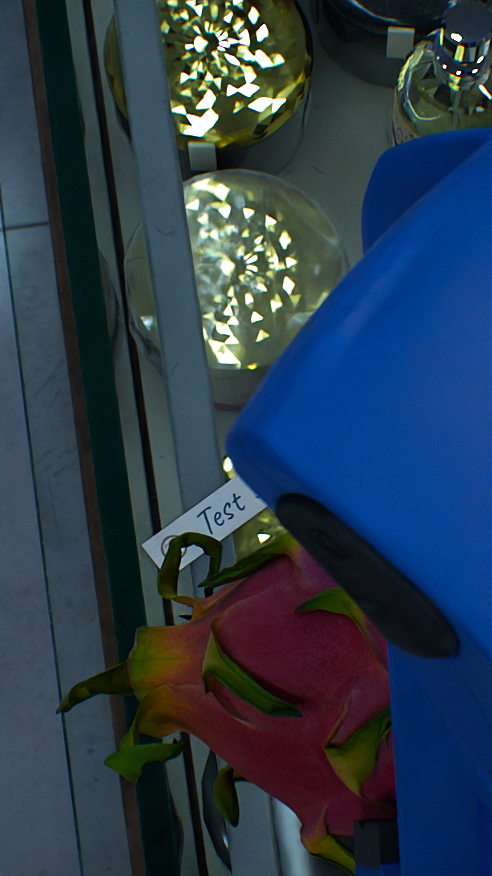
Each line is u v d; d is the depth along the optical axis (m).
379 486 0.313
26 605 1.586
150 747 0.506
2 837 1.547
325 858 0.520
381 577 0.321
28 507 1.604
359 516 0.312
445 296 0.321
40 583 1.590
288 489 0.321
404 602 0.324
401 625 0.327
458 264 0.323
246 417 0.321
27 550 1.596
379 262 0.325
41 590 1.589
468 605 0.310
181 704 0.516
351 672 0.483
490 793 0.380
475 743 0.331
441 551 0.312
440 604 0.311
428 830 0.425
